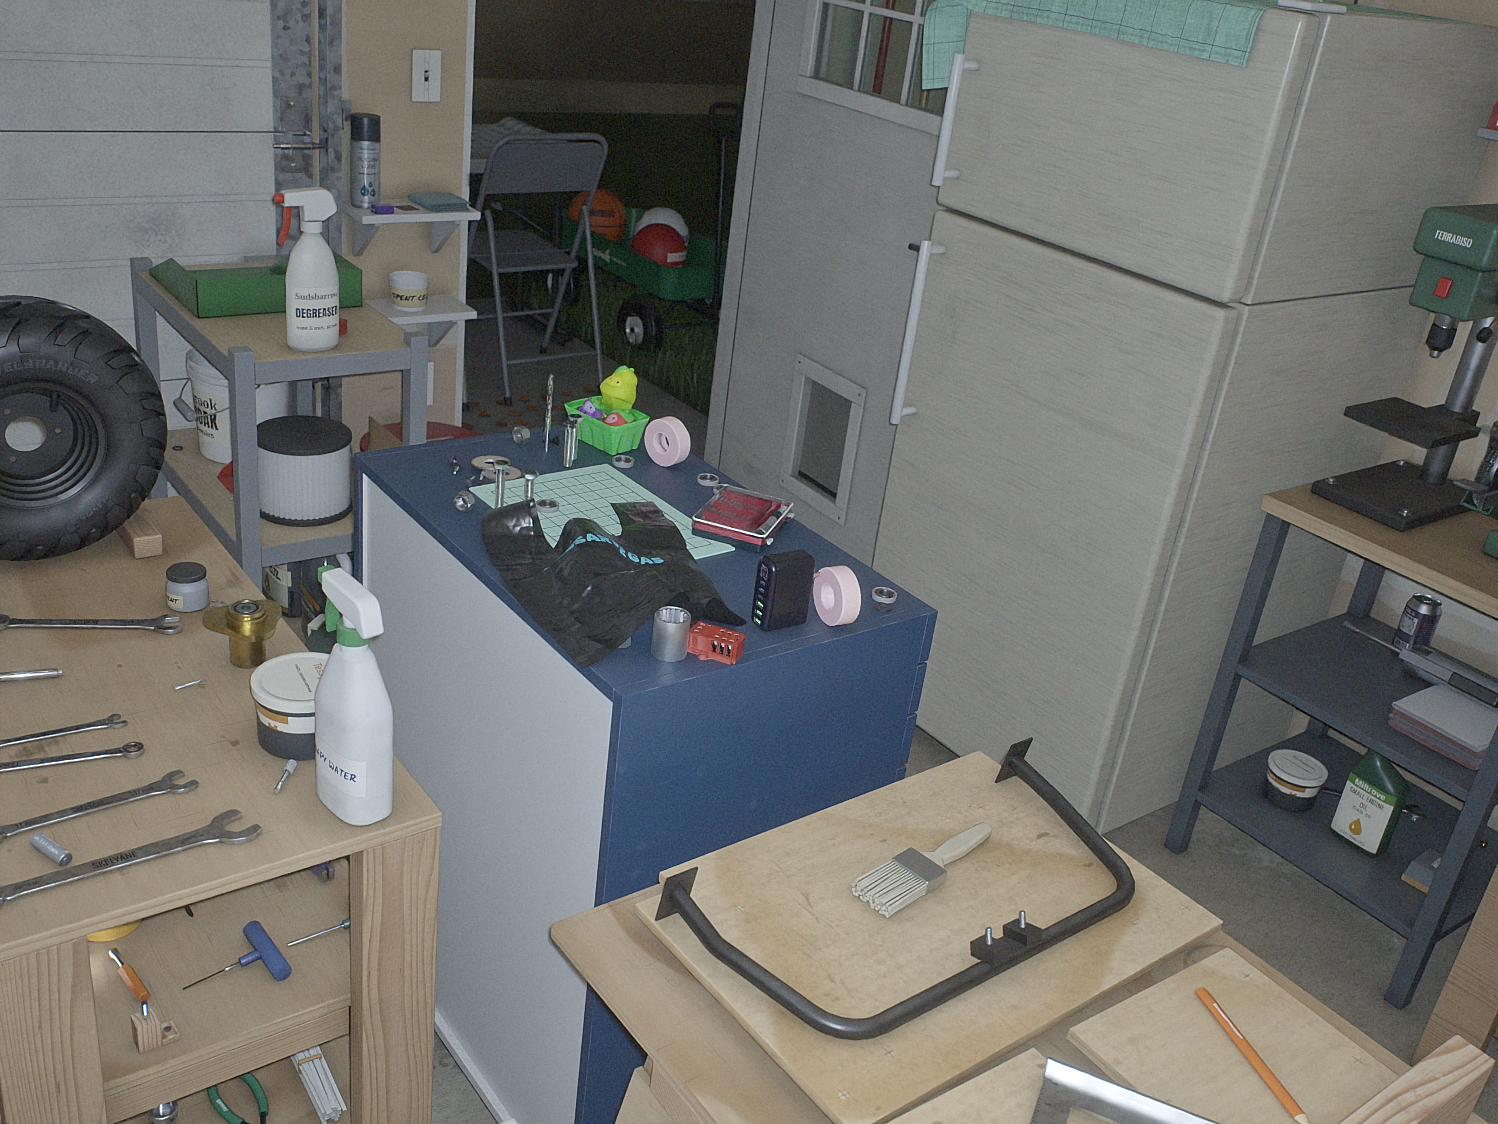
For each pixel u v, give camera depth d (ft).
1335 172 7.640
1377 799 8.703
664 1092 4.118
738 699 5.136
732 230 13.493
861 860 4.866
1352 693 8.675
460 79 10.767
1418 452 9.325
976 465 9.219
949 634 9.708
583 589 5.216
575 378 16.668
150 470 6.296
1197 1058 4.203
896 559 10.011
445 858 6.429
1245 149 7.282
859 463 12.230
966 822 5.145
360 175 10.323
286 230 7.935
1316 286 8.010
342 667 4.669
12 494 6.049
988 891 4.798
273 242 10.258
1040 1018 4.274
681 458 6.606
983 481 9.193
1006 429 8.952
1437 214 7.745
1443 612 9.380
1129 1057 4.172
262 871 4.617
